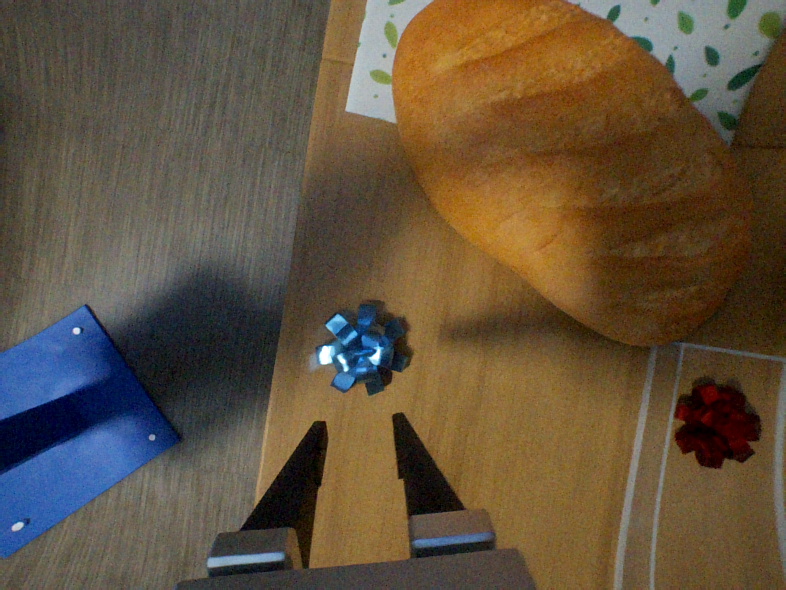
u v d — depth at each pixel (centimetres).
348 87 29.6
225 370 116.2
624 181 23.5
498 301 31.2
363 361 28.3
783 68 33.1
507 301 31.3
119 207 112.1
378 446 30.4
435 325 30.7
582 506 32.3
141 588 115.1
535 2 24.0
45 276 110.4
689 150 23.9
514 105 22.6
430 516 12.4
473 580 10.0
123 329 112.9
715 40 32.5
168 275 114.0
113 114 111.3
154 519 115.0
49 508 110.9
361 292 30.0
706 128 24.6
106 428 111.8
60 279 110.8
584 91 22.5
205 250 114.9
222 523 117.1
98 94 110.8
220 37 113.9
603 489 32.5
